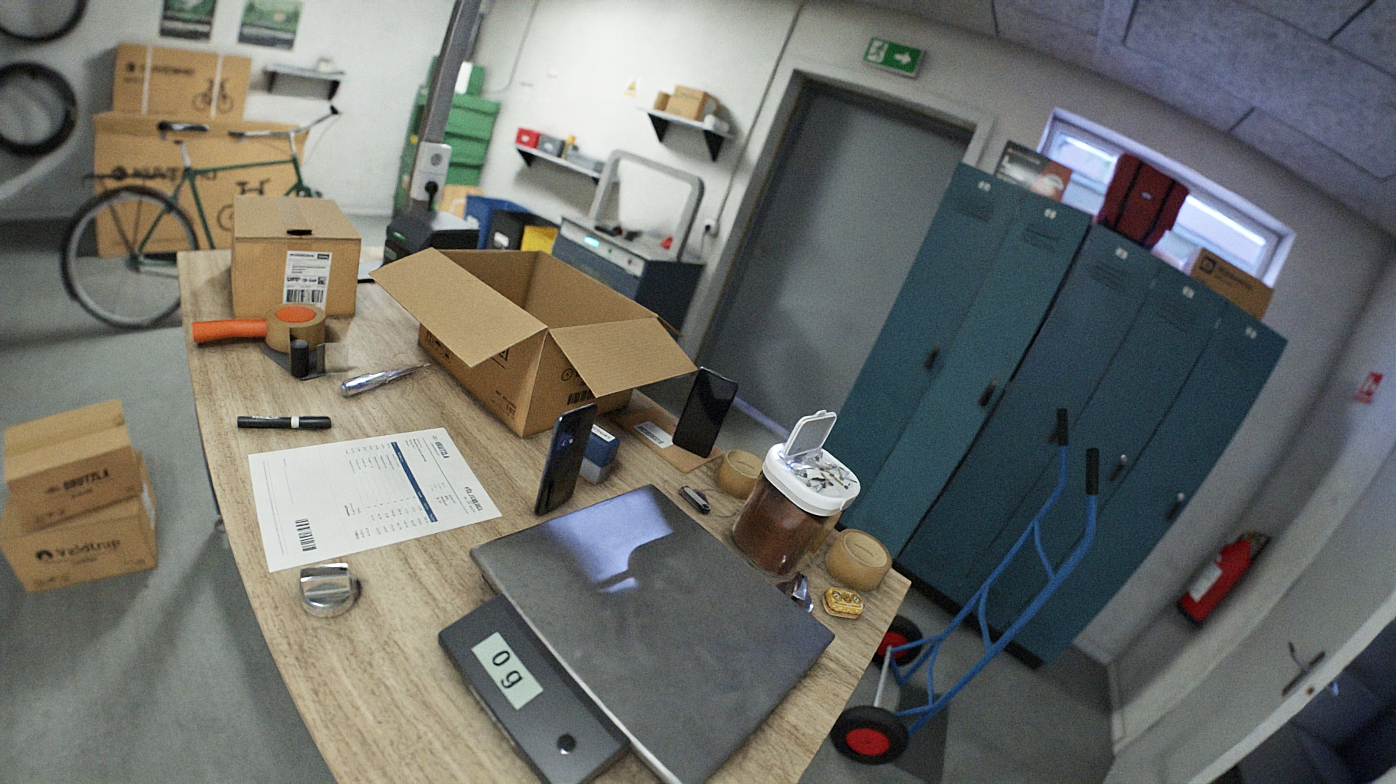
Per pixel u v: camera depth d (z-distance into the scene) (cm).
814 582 74.2
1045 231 163.5
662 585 57.5
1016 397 185.5
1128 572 165.2
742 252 322.3
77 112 178.0
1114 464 165.6
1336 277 128.2
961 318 193.4
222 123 223.0
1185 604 159.6
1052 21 156.9
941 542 211.7
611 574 56.2
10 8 118.9
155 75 208.6
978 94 210.8
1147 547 160.0
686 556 63.4
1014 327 174.6
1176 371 147.4
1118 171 158.2
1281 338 120.8
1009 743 154.1
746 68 277.6
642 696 43.5
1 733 42.5
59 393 114.8
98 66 181.0
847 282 295.0
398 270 78.4
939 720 156.9
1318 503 117.1
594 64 343.0
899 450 216.1
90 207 128.2
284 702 89.5
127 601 83.2
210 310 72.7
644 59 317.2
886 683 168.9
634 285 278.7
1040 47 184.1
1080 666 207.2
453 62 118.9
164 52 205.4
